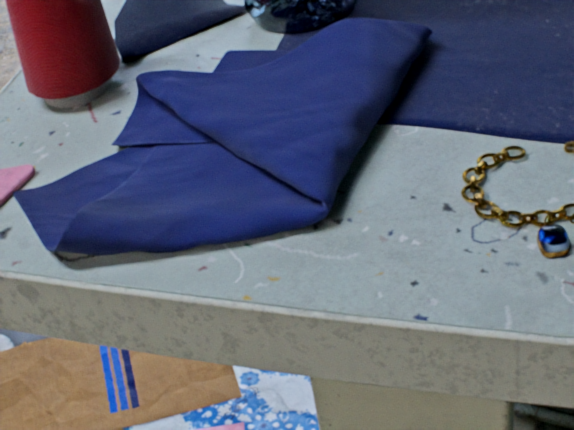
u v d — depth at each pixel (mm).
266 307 430
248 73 565
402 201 474
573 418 1167
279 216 463
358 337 422
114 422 1377
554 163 480
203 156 524
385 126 526
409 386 432
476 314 408
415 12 622
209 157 522
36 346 1531
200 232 463
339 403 648
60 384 1462
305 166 475
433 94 543
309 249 456
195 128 542
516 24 593
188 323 451
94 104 590
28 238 494
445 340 407
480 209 461
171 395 1407
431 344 411
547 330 394
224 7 663
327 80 522
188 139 536
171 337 461
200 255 464
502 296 413
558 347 390
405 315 413
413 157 501
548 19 593
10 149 564
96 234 459
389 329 413
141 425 1372
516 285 417
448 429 632
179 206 483
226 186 498
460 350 408
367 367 432
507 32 587
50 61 564
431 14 617
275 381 1408
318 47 551
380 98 518
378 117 516
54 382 1467
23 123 586
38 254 482
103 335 477
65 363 1497
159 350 471
